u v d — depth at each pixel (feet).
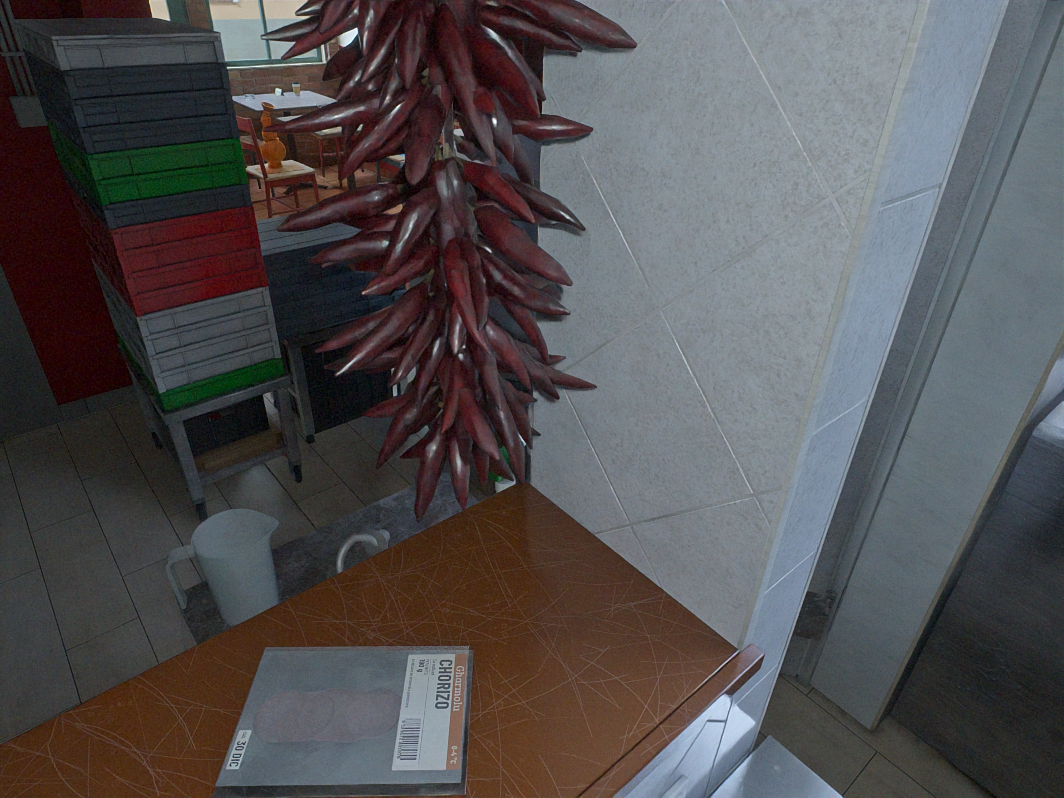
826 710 6.309
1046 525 4.615
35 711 6.075
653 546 2.622
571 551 2.811
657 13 1.857
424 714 2.129
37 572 7.441
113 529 8.033
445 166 2.009
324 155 21.248
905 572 5.369
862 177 1.582
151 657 6.578
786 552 2.289
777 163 1.729
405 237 1.977
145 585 7.330
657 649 2.415
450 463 2.399
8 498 8.437
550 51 2.207
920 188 1.737
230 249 6.973
